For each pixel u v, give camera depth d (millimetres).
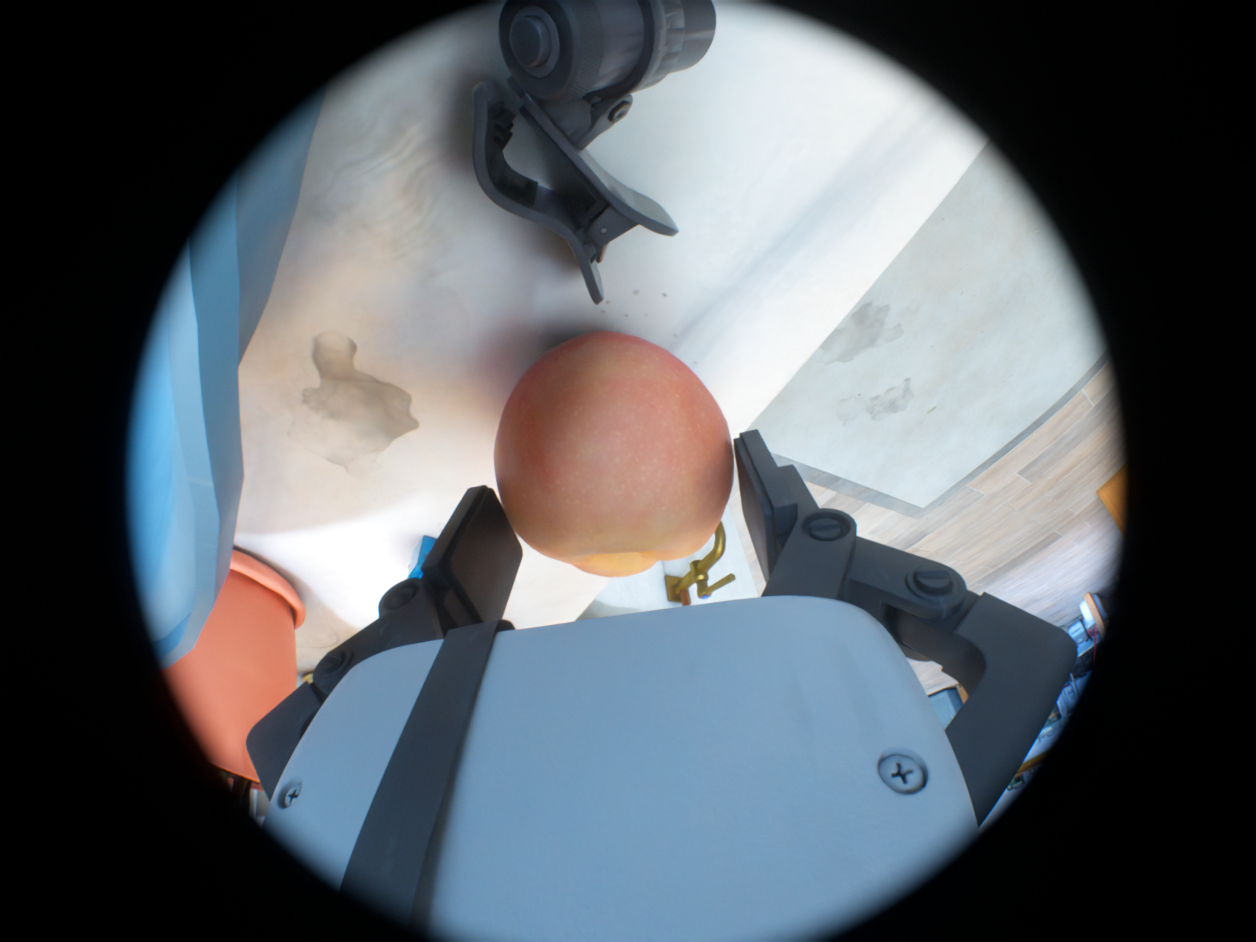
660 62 72
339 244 120
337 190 109
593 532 108
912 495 1793
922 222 131
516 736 55
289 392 156
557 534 113
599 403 106
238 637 193
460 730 56
